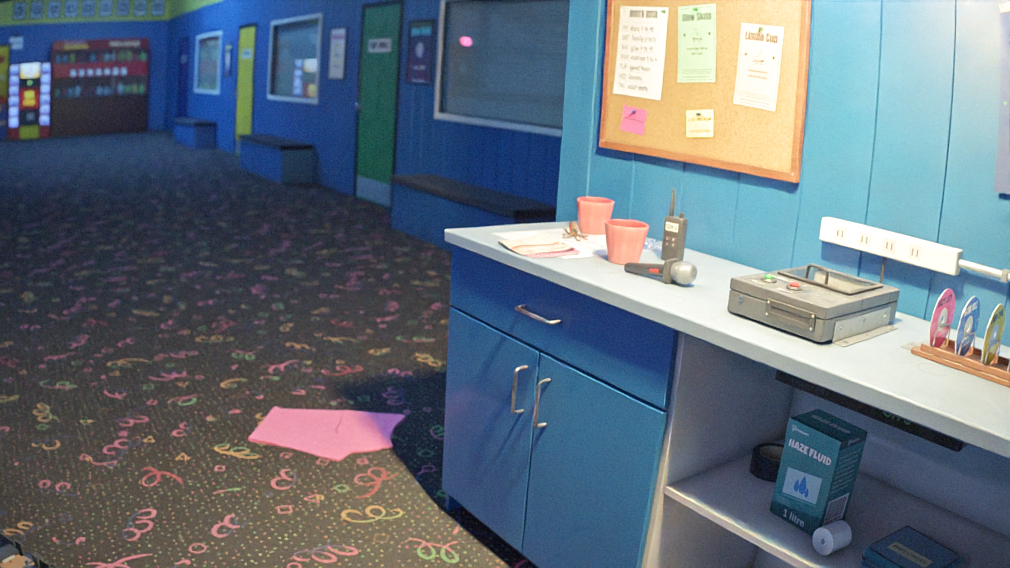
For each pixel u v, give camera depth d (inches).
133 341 147.15
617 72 92.32
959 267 58.60
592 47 97.11
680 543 69.57
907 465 63.29
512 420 82.23
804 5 69.03
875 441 66.36
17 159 445.56
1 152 488.27
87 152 486.34
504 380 82.87
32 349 136.65
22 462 94.81
